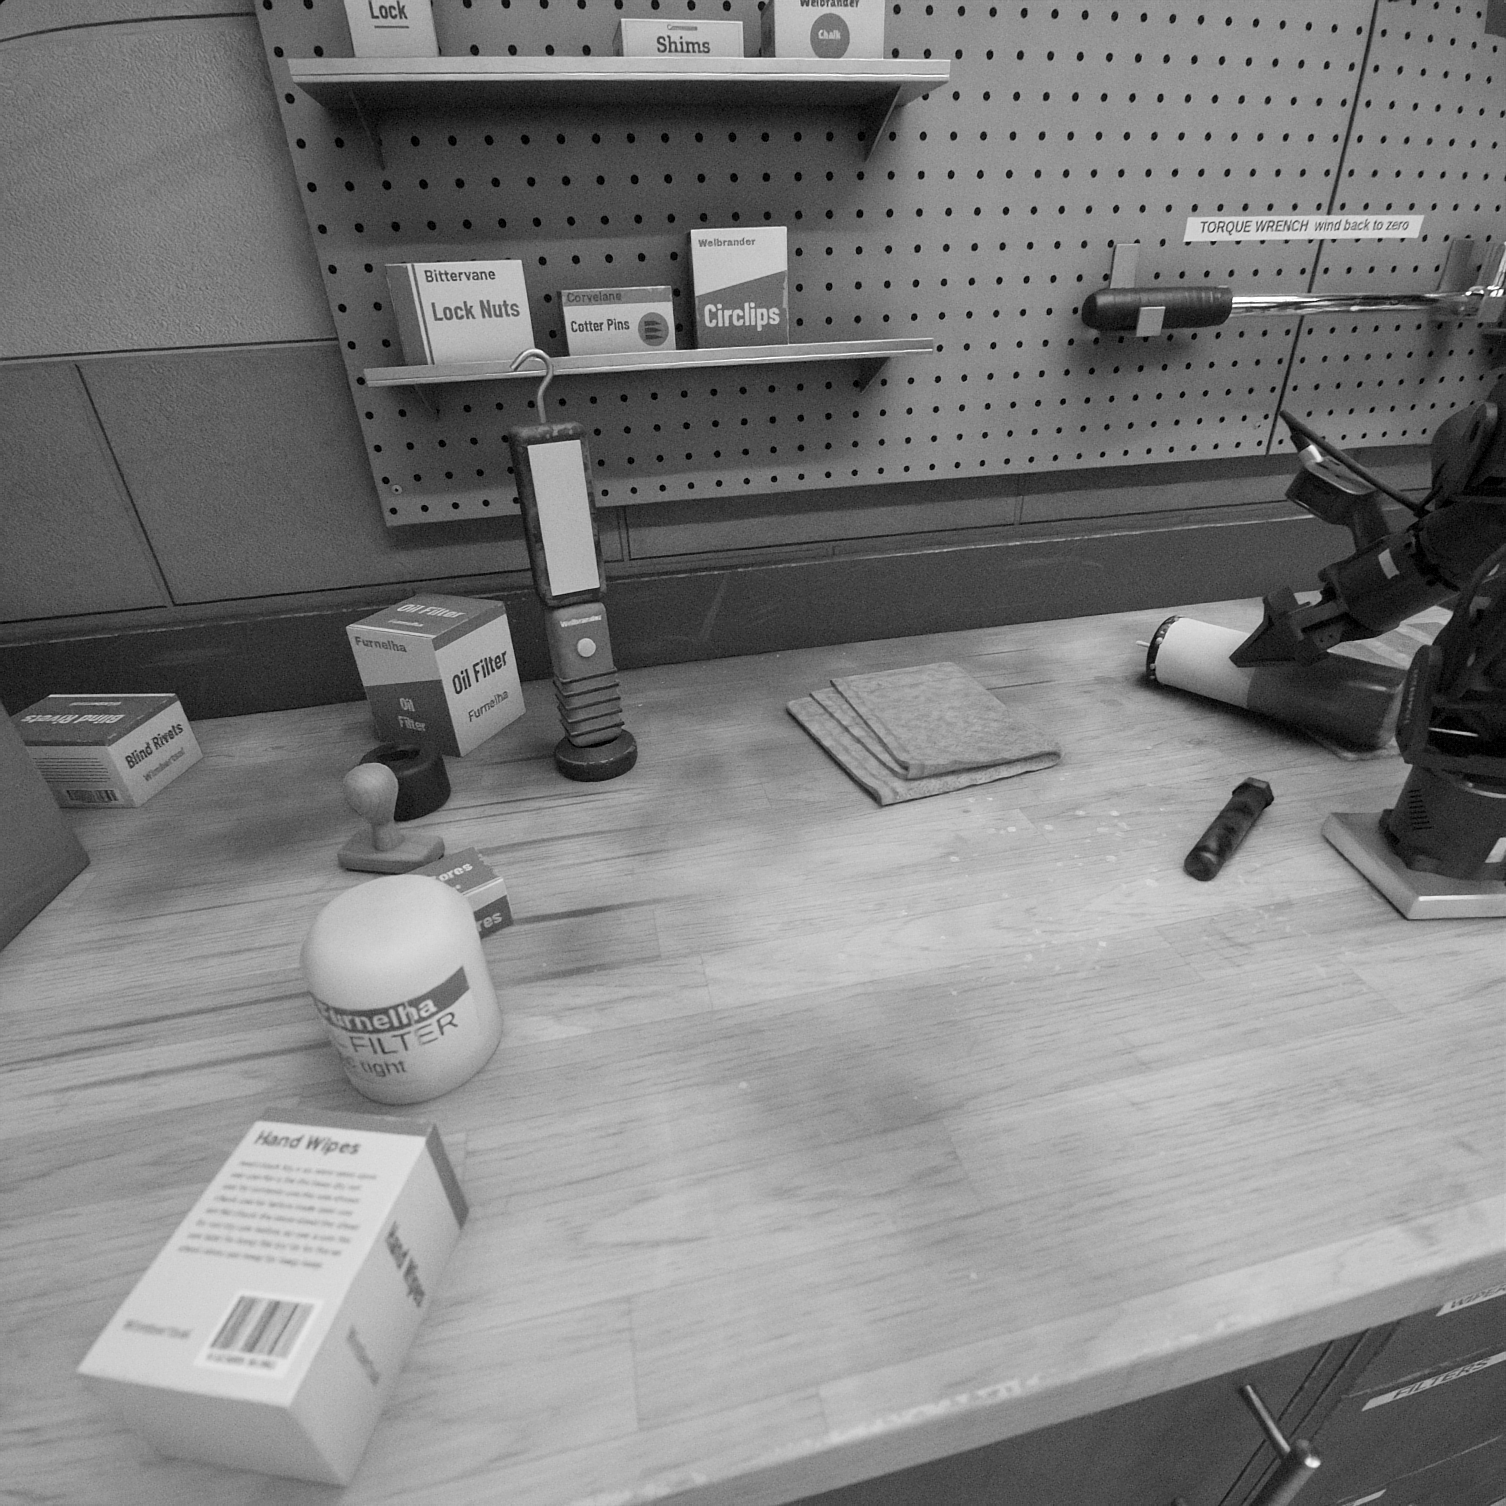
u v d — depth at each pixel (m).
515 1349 0.298
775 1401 0.281
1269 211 0.728
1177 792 0.600
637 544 0.783
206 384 0.647
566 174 0.609
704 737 0.696
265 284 0.623
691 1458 0.268
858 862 0.541
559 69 0.514
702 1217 0.339
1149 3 0.631
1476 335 0.831
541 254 0.630
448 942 0.371
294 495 0.699
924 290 0.701
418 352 0.578
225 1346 0.246
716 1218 0.338
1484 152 0.740
